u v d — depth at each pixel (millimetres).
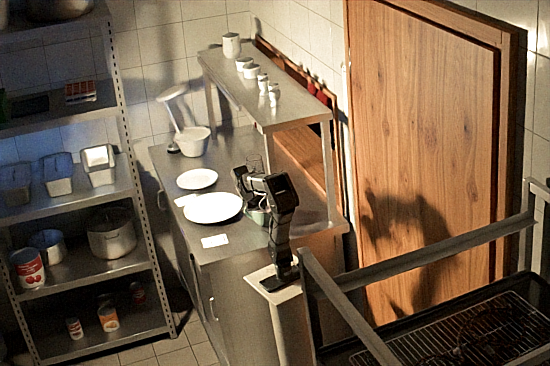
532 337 1467
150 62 3372
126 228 3197
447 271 2124
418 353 1411
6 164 3037
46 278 2951
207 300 3023
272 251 2331
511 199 1785
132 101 3369
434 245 1518
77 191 2971
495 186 1823
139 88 3374
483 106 1769
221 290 2593
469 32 1788
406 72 2095
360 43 2347
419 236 2244
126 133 2951
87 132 3263
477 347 1463
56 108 2848
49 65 3055
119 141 3382
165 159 3337
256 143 3557
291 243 2710
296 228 2785
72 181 3061
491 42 1713
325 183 2802
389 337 1487
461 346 1418
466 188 1922
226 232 2726
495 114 1748
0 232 3093
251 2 3554
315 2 2731
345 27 2443
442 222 2085
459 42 1808
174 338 3375
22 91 3003
